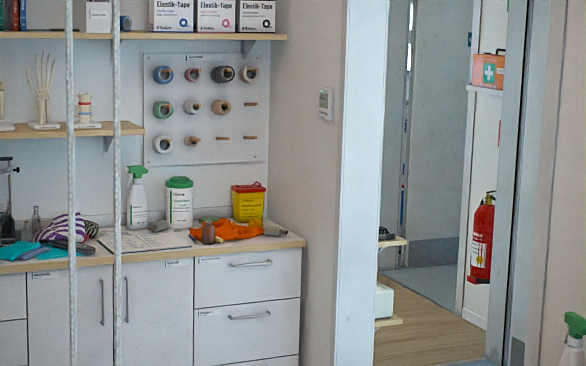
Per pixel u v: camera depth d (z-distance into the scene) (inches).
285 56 160.67
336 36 144.01
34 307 139.07
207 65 161.09
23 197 153.35
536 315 104.94
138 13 155.57
